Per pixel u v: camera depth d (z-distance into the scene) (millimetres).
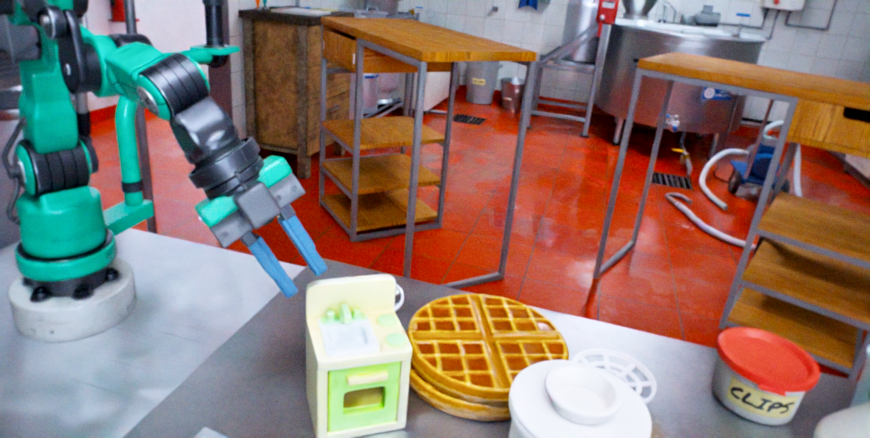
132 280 764
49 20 431
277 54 3276
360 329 526
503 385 559
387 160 3131
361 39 2392
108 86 468
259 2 3255
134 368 665
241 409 548
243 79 3398
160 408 540
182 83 415
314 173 3582
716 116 4336
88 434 571
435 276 2531
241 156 433
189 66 419
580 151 4496
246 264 906
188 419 531
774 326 2247
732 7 5085
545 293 2471
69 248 684
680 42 4166
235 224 446
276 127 3441
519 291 2469
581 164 4190
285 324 680
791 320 2299
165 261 894
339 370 494
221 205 439
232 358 616
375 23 2677
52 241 673
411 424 549
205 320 762
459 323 646
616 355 654
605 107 4760
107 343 702
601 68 5595
